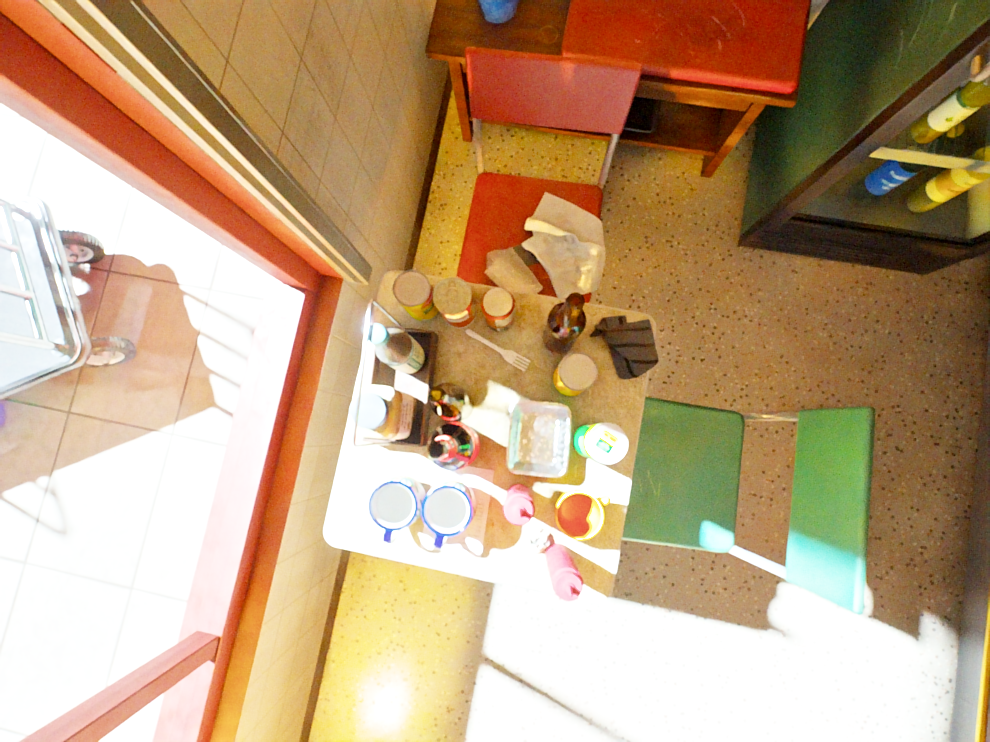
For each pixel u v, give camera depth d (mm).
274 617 1115
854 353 1580
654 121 1561
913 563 1500
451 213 1719
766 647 1499
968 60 802
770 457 1560
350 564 1604
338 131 976
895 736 1450
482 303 802
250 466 1039
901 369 1566
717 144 1548
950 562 1494
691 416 1119
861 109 1058
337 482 892
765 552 1529
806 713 1472
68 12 418
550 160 1718
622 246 1667
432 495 787
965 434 1532
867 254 1496
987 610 1331
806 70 1357
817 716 1469
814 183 1200
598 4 1256
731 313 1619
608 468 865
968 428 1533
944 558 1496
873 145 1033
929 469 1527
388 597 1585
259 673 1093
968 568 1482
